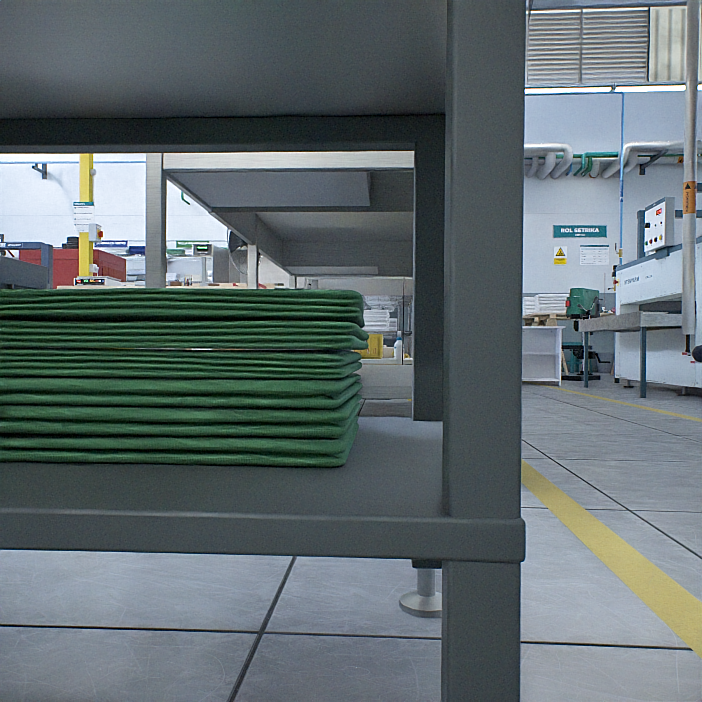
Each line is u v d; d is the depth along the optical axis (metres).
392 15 0.545
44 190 10.416
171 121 0.779
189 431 0.454
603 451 2.018
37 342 0.462
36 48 0.613
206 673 0.618
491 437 0.322
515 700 0.322
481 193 0.322
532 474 1.625
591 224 9.909
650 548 1.024
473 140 0.322
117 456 0.460
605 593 0.831
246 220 2.551
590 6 9.955
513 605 0.321
